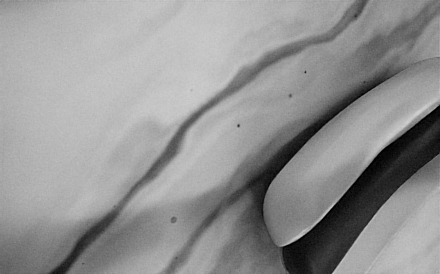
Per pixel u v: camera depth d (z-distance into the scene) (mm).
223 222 258
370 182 250
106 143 221
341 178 230
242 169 259
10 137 200
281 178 236
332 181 228
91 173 220
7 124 199
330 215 236
